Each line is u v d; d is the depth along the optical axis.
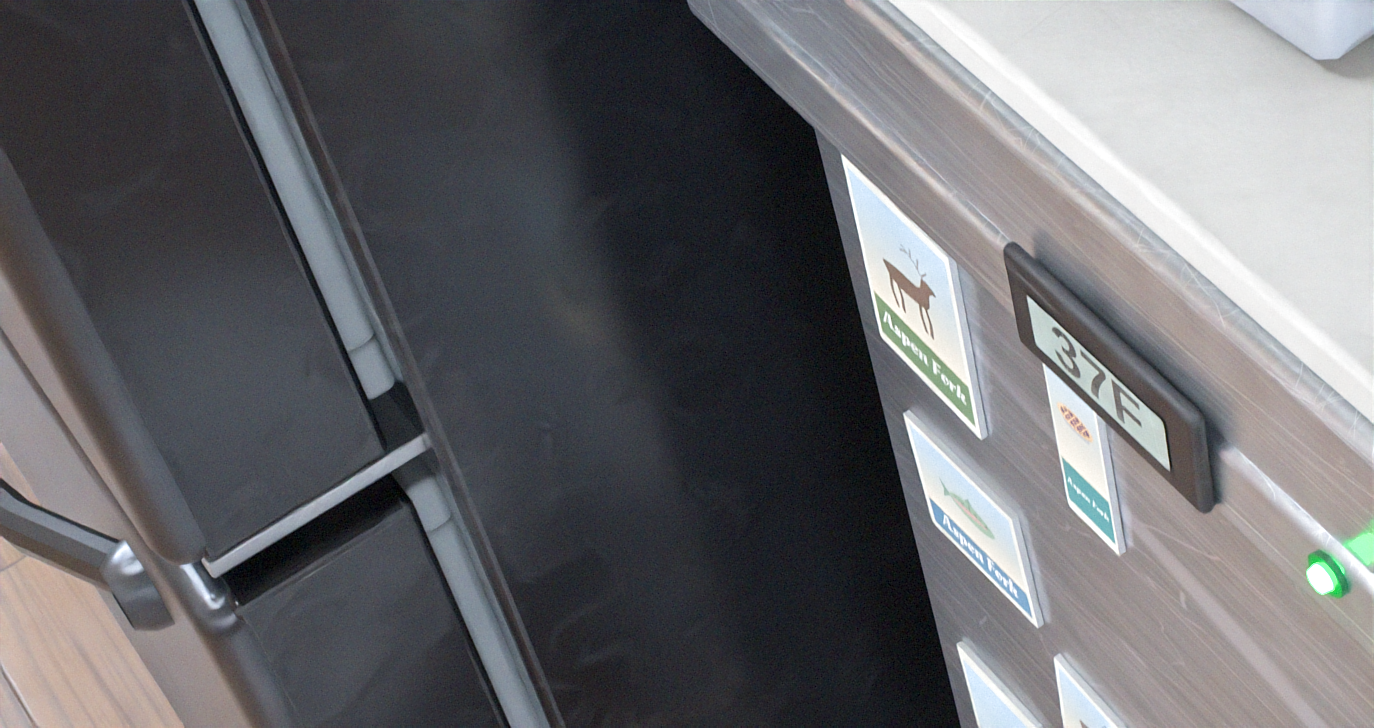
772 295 0.954
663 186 0.901
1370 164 0.555
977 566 0.841
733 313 0.950
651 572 1.002
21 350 0.927
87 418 0.841
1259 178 0.558
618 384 0.941
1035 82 0.586
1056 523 0.767
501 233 0.877
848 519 1.042
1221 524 0.667
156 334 0.831
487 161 0.858
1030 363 0.719
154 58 0.778
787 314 0.963
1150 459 0.605
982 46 0.597
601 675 1.020
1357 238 0.544
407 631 0.956
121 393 0.836
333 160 0.828
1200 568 0.693
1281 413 0.551
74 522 1.030
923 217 0.659
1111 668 0.792
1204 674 0.730
